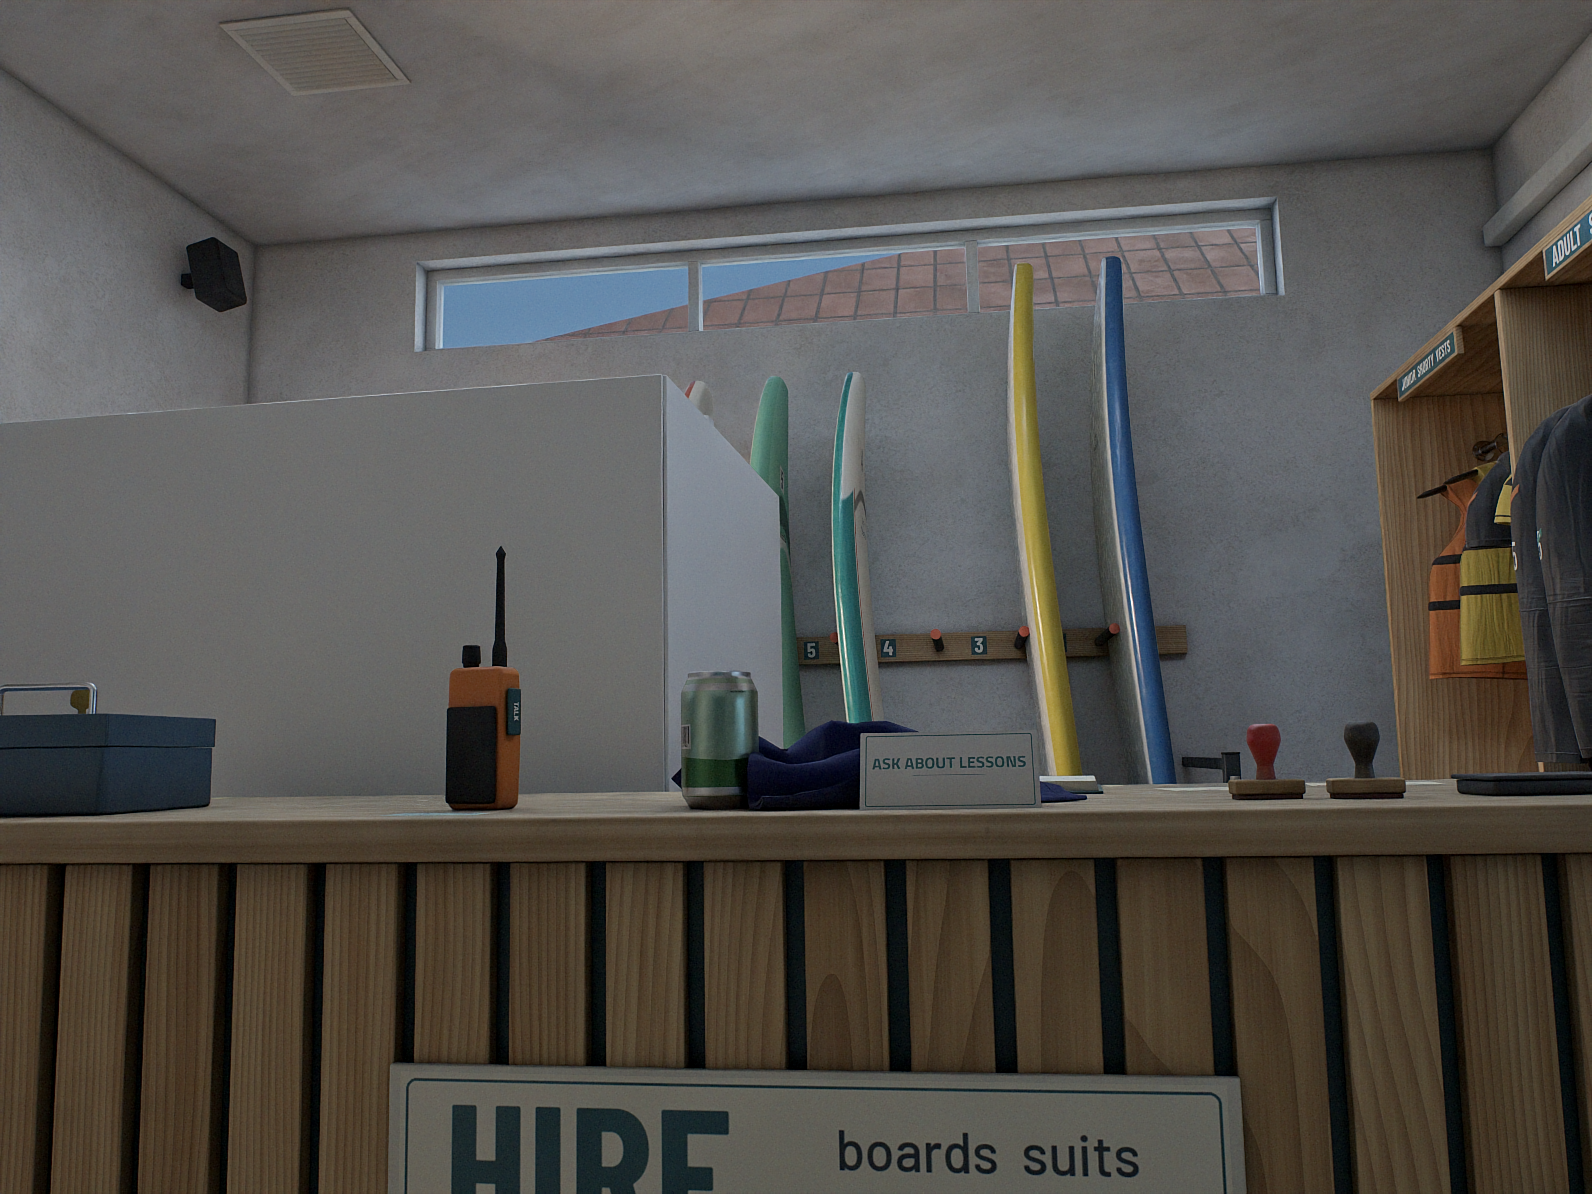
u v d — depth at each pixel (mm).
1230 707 3916
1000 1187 892
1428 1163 862
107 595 1867
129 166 3910
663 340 4332
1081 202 4184
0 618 1894
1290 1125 877
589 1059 963
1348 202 4058
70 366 3620
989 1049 912
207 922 1009
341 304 4523
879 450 4176
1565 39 3386
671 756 1708
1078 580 4031
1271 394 4017
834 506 3584
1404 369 3151
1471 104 3731
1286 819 880
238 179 4070
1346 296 4022
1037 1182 889
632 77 3508
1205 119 3801
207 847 992
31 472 1916
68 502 1898
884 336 4222
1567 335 2554
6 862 1016
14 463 1923
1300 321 4033
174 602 1846
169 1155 990
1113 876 932
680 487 1813
